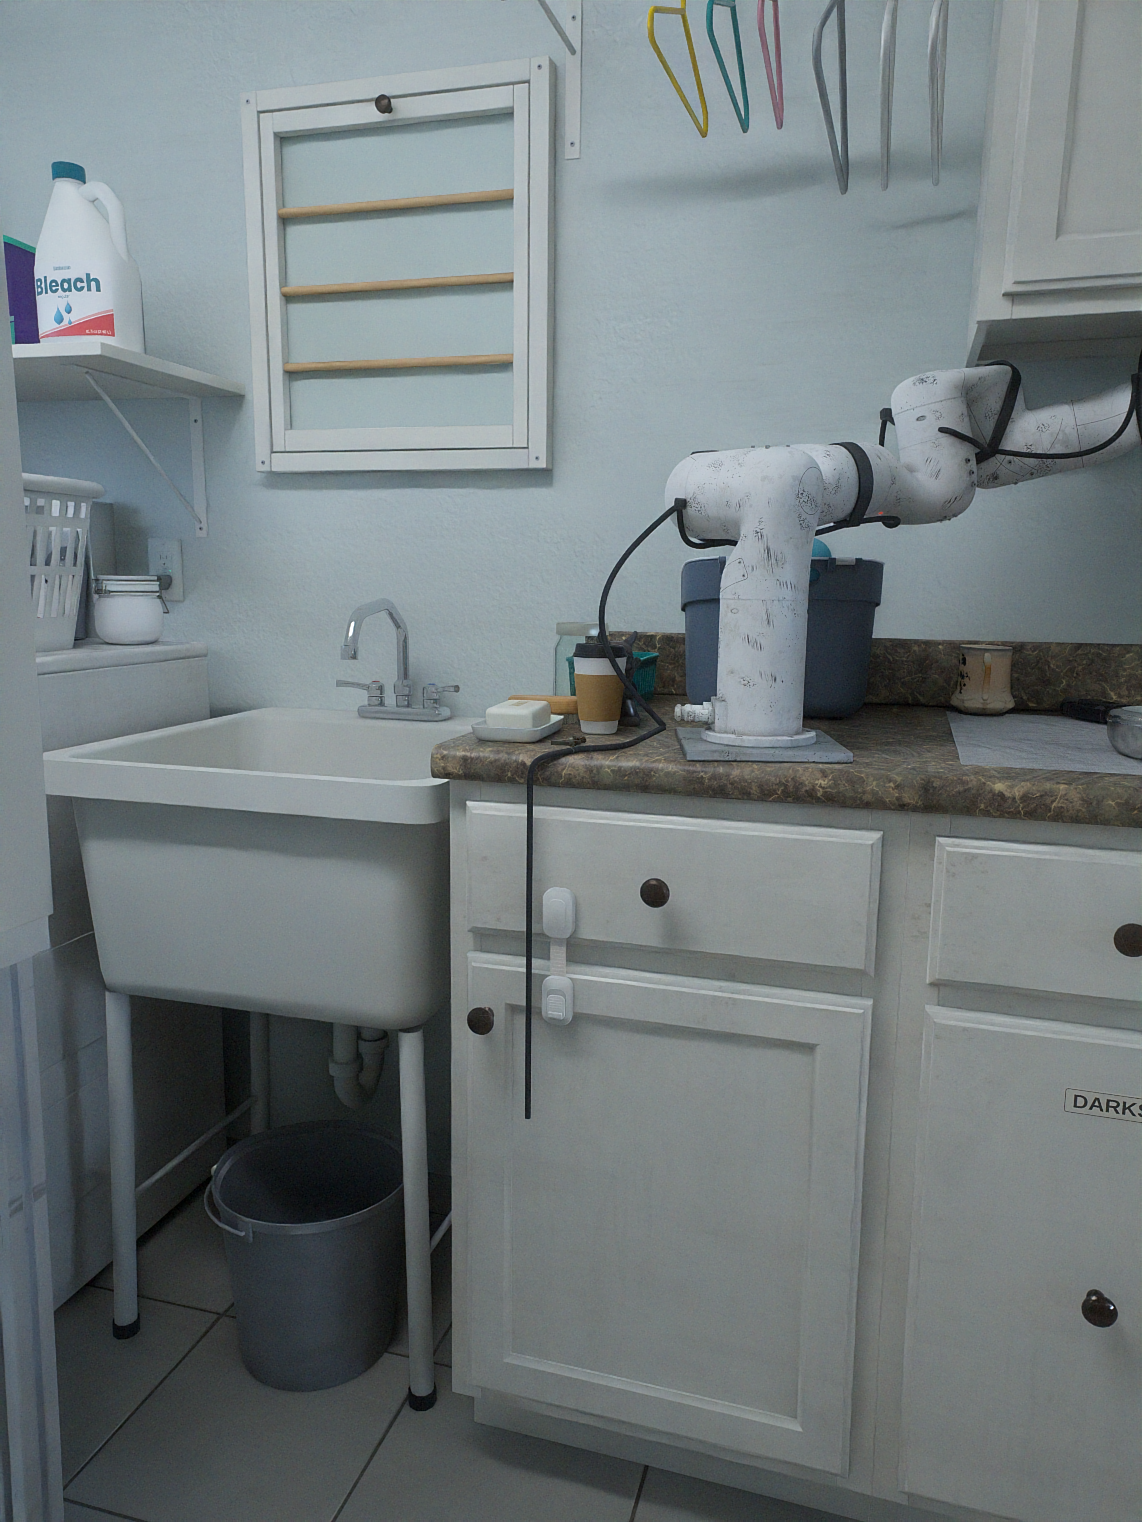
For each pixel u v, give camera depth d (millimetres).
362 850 1331
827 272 1609
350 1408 1477
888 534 1640
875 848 1099
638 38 1636
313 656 1950
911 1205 1162
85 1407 1479
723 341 1666
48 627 1620
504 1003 1241
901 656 1644
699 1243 1225
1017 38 1236
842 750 1148
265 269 1832
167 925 1442
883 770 1098
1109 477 1546
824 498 1209
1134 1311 1093
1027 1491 1153
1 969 939
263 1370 1511
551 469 1773
